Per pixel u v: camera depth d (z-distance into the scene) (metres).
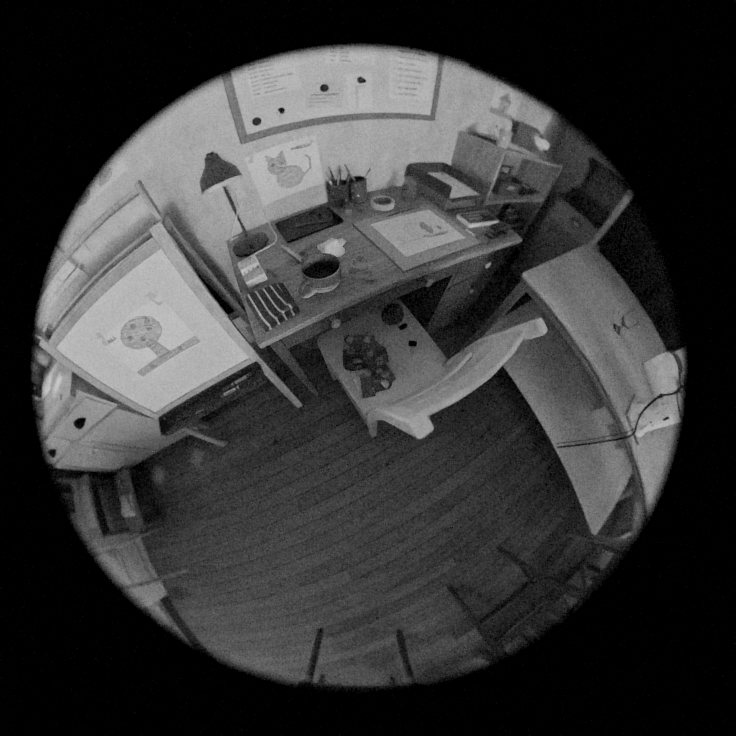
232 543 0.923
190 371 0.662
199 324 0.563
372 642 0.683
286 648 0.639
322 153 0.610
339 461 1.116
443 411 1.209
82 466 0.592
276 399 1.246
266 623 0.718
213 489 1.039
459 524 0.968
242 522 0.976
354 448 1.142
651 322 0.656
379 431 1.174
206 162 0.352
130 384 0.537
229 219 0.671
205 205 0.567
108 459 0.725
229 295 0.744
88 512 0.508
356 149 0.643
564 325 0.603
